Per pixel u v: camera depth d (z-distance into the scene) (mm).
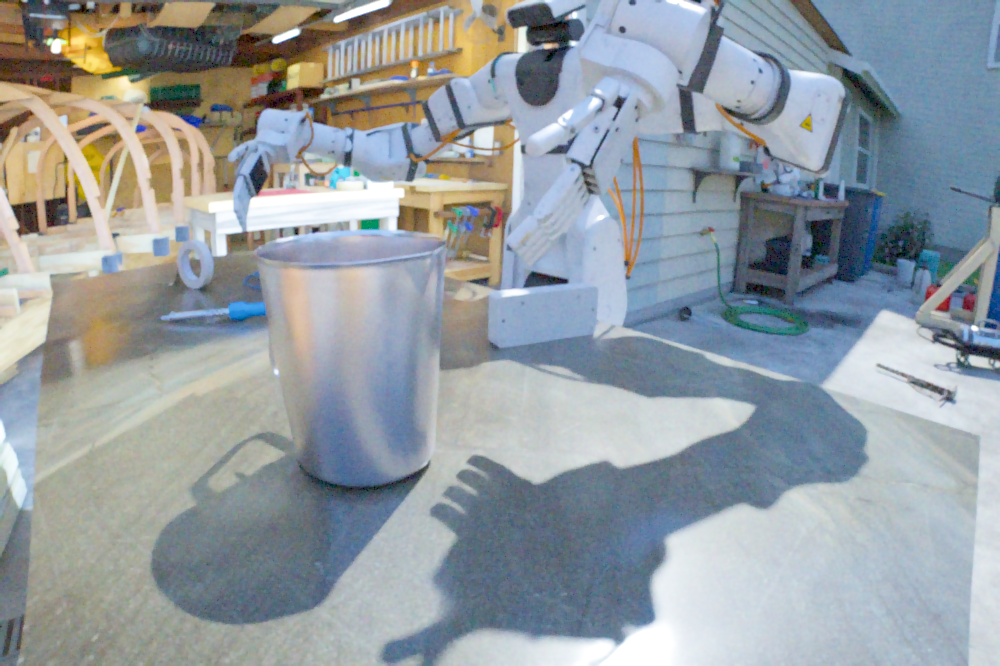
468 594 298
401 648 254
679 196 3612
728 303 4167
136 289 940
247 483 388
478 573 317
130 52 3912
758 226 4749
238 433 461
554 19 885
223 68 7004
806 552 323
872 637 236
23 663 191
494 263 4399
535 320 724
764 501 387
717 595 293
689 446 475
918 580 273
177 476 382
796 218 4016
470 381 605
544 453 462
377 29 4991
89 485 343
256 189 1064
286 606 272
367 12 5059
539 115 985
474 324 805
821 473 420
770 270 4346
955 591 257
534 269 1111
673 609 285
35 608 220
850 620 253
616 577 314
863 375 2721
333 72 6009
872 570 292
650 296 3603
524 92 981
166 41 4090
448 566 322
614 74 466
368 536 344
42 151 3984
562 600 295
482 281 4571
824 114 590
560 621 279
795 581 296
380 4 4513
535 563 328
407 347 372
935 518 334
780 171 4465
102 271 2847
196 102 6763
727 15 3643
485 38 4160
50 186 5380
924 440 458
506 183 4277
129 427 443
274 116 1092
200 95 6655
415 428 399
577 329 763
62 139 2584
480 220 4566
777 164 4465
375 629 265
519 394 577
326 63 6111
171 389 534
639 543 346
